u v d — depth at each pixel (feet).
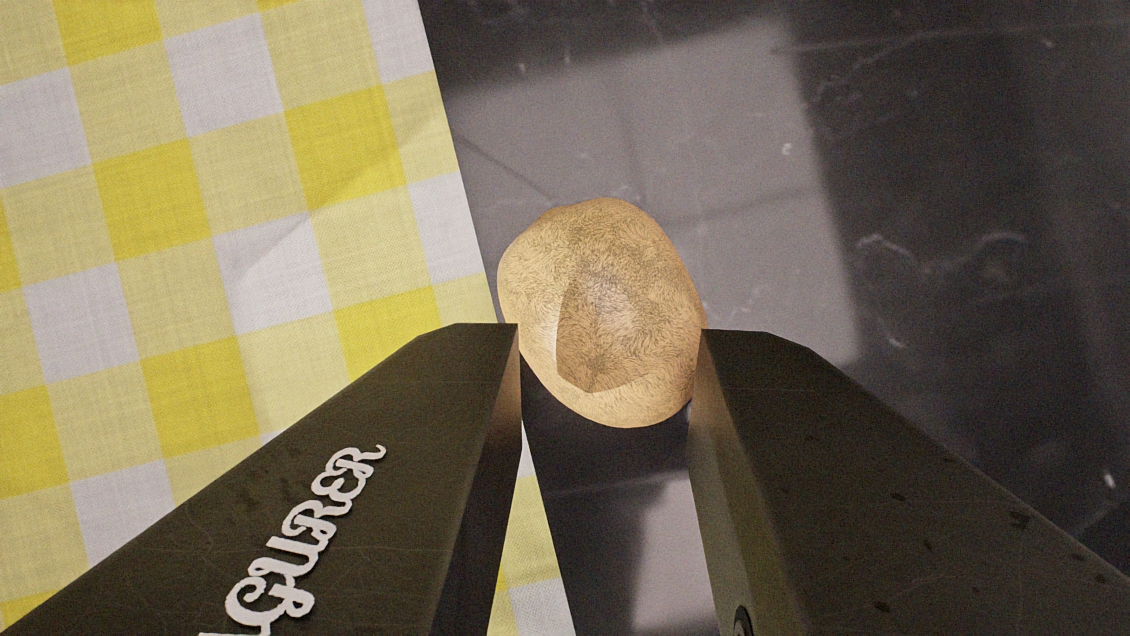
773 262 0.483
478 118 0.495
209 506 0.189
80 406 0.522
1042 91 0.473
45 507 0.523
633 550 0.489
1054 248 0.473
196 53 0.516
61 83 0.522
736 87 0.485
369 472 0.201
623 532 0.490
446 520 0.181
